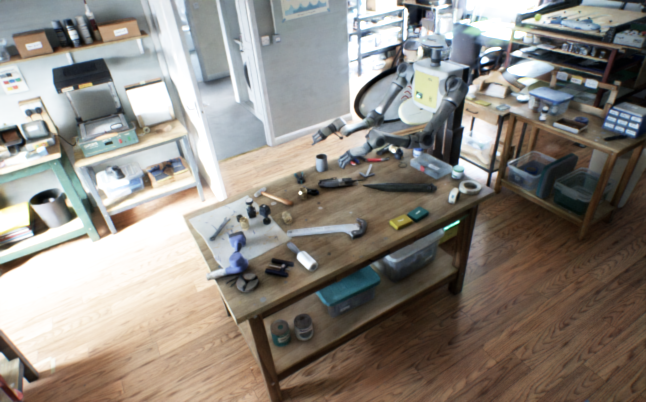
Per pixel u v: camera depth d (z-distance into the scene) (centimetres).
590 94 431.1
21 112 337.0
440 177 243.9
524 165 354.9
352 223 215.0
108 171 365.7
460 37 501.6
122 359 257.7
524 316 259.4
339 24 449.1
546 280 281.8
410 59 645.3
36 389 245.4
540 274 286.7
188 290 301.7
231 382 238.7
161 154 415.9
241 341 261.4
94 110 364.5
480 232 327.6
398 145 238.0
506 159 347.0
